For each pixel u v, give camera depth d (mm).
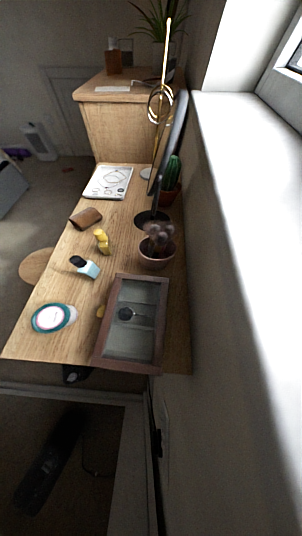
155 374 196
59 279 345
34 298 321
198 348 244
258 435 86
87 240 405
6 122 1791
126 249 389
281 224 148
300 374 86
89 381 809
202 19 504
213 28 362
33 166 1989
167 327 290
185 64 825
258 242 136
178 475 268
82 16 1094
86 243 399
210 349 205
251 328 101
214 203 180
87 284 338
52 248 754
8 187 1445
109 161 765
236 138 253
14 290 1081
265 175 194
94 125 616
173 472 296
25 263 708
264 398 85
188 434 245
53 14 1094
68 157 2114
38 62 1321
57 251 386
